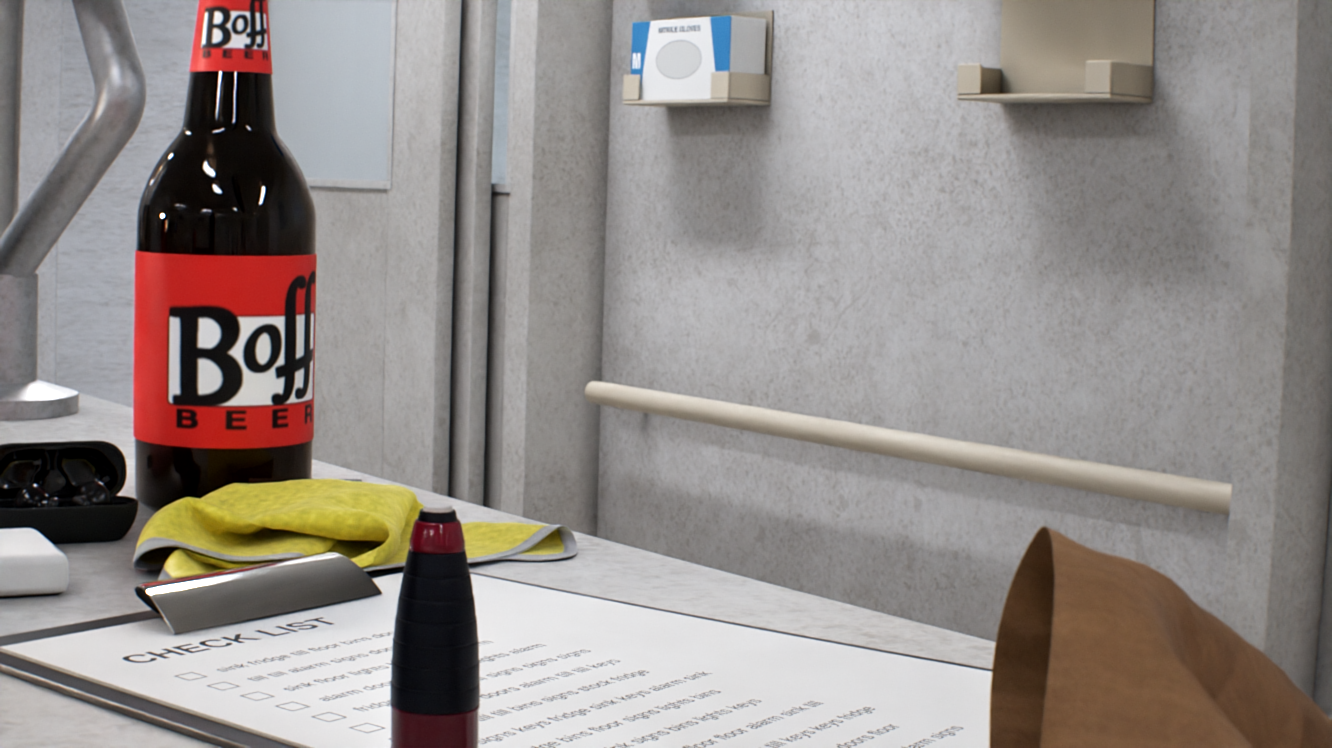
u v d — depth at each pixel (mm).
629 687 599
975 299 2555
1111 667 273
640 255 3115
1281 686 318
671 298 3055
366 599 711
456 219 3375
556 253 3127
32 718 546
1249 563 2045
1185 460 2291
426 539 422
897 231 2665
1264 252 2024
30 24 5336
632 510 3146
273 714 551
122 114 1145
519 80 3107
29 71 5347
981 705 588
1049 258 2453
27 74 5344
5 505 813
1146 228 2331
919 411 2640
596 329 3189
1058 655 276
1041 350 2467
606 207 3182
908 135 2644
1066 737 269
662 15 3057
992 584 2540
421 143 3371
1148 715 268
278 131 3823
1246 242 2042
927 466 2630
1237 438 2056
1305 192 2009
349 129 3597
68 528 806
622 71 3141
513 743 533
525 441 3118
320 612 686
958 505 2586
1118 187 2363
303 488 842
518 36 3108
